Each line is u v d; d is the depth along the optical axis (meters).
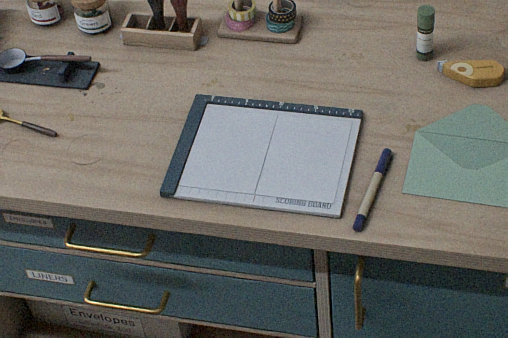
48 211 1.431
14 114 1.536
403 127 1.449
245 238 1.374
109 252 1.462
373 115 1.470
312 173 1.393
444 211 1.342
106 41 1.630
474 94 1.480
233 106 1.494
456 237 1.312
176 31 1.618
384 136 1.441
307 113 1.472
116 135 1.488
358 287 1.388
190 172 1.414
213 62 1.574
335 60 1.554
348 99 1.496
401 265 1.399
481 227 1.320
